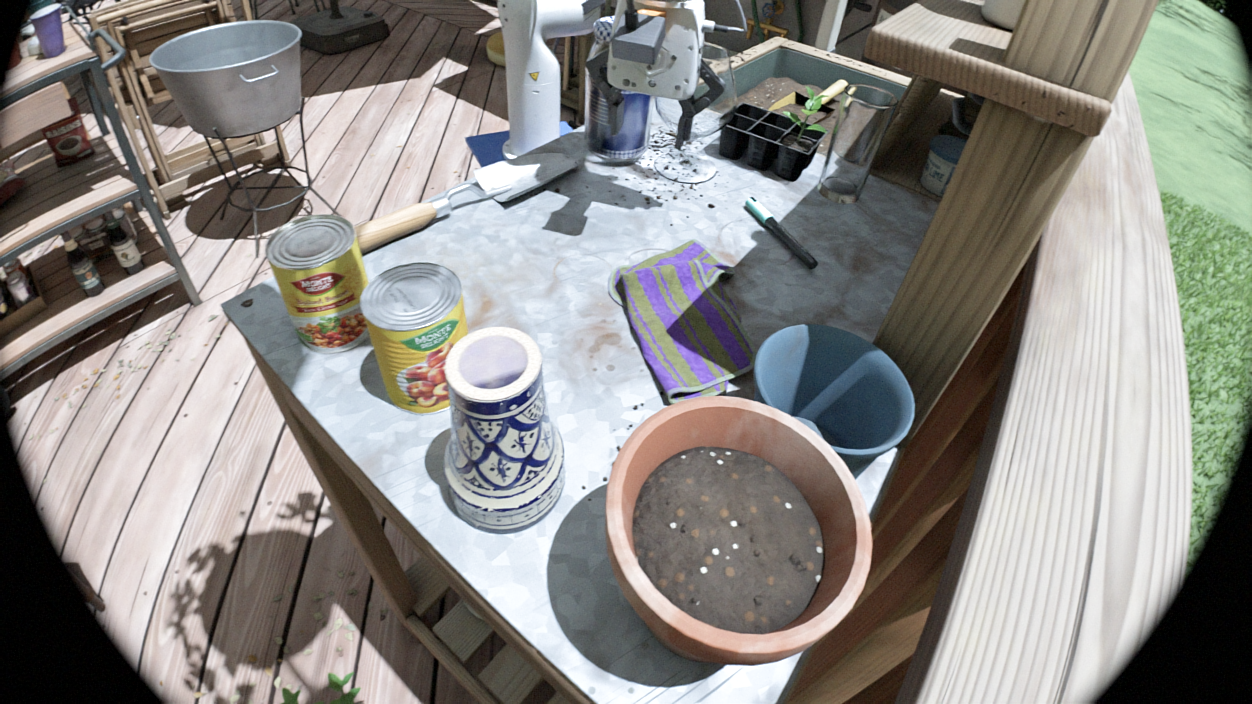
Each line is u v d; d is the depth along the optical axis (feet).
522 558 1.238
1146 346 1.314
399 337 1.324
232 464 4.229
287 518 3.955
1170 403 1.161
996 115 1.031
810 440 1.075
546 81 3.158
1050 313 1.393
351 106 9.391
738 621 0.888
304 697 3.050
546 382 1.635
